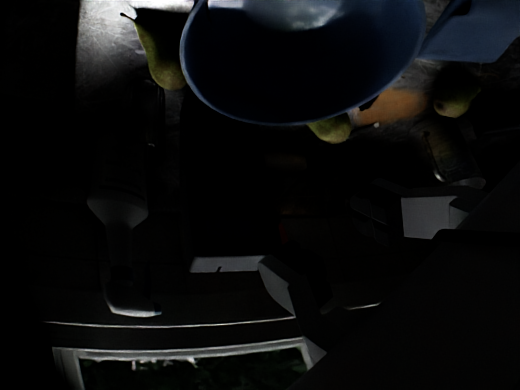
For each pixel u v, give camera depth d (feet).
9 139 1.061
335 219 2.610
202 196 1.344
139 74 1.387
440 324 0.290
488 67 2.350
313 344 0.293
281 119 1.493
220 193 1.406
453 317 0.297
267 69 1.527
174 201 1.833
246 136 1.626
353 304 2.256
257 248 1.389
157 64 1.218
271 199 1.553
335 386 0.232
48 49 1.269
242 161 1.548
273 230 1.480
